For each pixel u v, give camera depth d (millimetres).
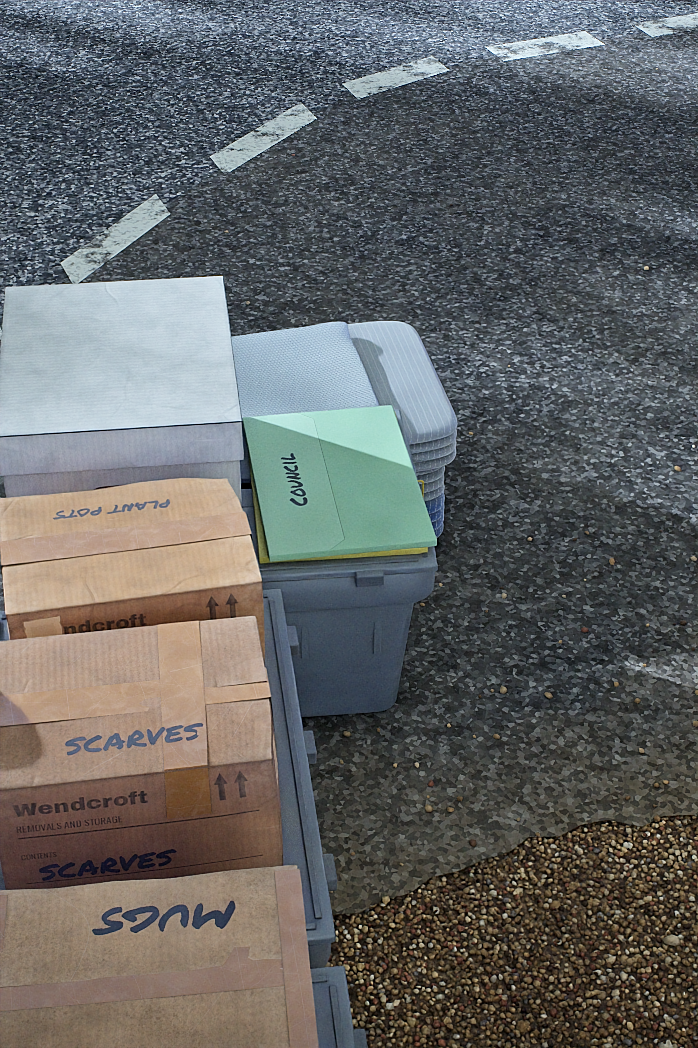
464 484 2921
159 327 2217
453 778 2337
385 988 2051
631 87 4413
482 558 2748
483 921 2135
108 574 1833
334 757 2368
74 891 1469
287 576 2194
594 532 2810
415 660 2539
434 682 2499
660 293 3494
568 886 2184
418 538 2222
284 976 1393
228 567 1845
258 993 1380
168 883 1477
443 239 3689
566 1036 1997
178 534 1893
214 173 3957
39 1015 1361
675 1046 1984
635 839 2258
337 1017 1624
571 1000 2038
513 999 2037
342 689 2393
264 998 1376
